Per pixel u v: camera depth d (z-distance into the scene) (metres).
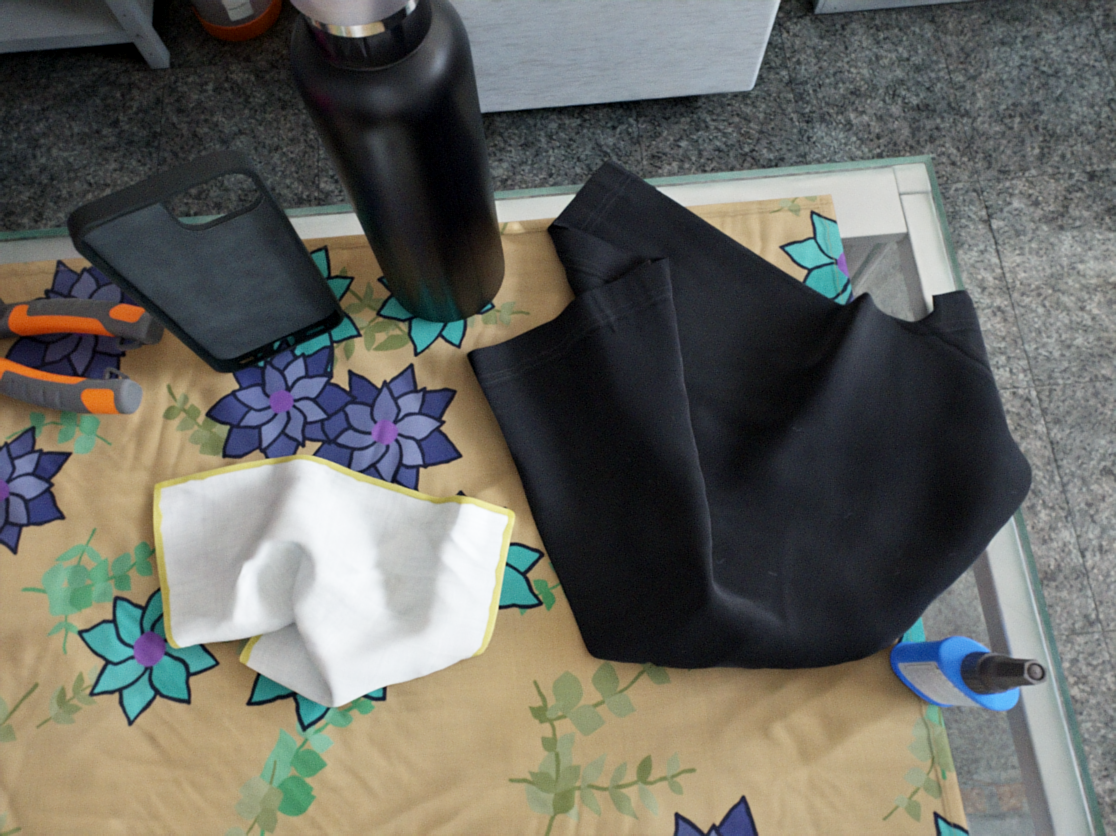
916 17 1.675
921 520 0.451
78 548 0.462
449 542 0.441
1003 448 0.458
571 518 0.458
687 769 0.422
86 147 1.623
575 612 0.444
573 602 0.445
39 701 0.438
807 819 0.413
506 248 0.513
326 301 0.482
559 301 0.502
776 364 0.484
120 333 0.473
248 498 0.466
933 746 0.422
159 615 0.450
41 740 0.432
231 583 0.439
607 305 0.483
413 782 0.422
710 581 0.414
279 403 0.486
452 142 0.349
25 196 1.592
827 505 0.457
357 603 0.436
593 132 1.609
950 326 0.487
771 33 1.671
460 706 0.433
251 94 1.652
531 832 0.414
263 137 1.621
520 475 0.464
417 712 0.432
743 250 0.507
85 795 0.424
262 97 1.650
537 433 0.473
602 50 1.425
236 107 1.644
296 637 0.441
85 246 0.354
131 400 0.463
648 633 0.427
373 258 0.513
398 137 0.328
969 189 1.554
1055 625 1.314
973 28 1.664
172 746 0.430
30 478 0.475
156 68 1.675
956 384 0.476
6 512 0.469
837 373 0.463
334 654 0.418
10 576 0.458
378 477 0.471
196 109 1.644
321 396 0.486
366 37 0.294
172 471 0.475
